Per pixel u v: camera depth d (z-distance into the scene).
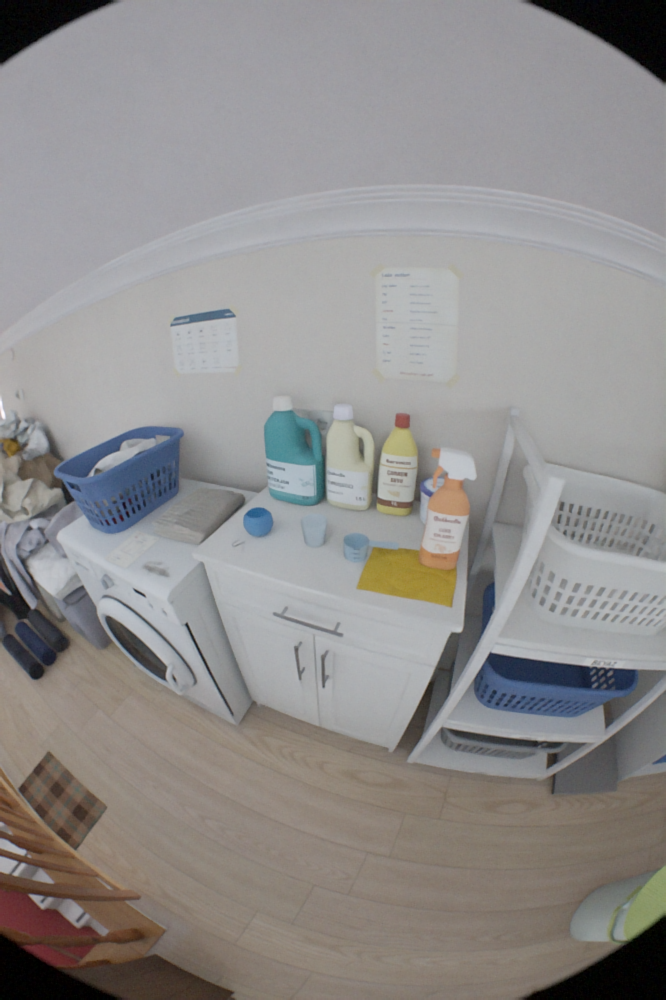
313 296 0.790
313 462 0.873
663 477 0.602
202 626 0.849
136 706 1.159
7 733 0.823
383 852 0.666
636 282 0.428
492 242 0.554
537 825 0.619
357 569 0.701
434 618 0.571
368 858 0.649
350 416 0.809
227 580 0.779
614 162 0.181
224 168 0.455
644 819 0.387
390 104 0.258
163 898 0.423
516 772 0.802
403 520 0.863
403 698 0.757
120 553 0.825
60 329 1.230
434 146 0.343
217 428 1.132
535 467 0.463
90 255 0.748
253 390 1.003
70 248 0.671
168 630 0.831
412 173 0.436
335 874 0.599
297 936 0.359
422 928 0.352
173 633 0.825
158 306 0.973
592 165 0.222
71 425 1.543
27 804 0.560
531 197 0.388
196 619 0.820
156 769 0.915
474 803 0.781
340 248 0.697
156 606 0.765
